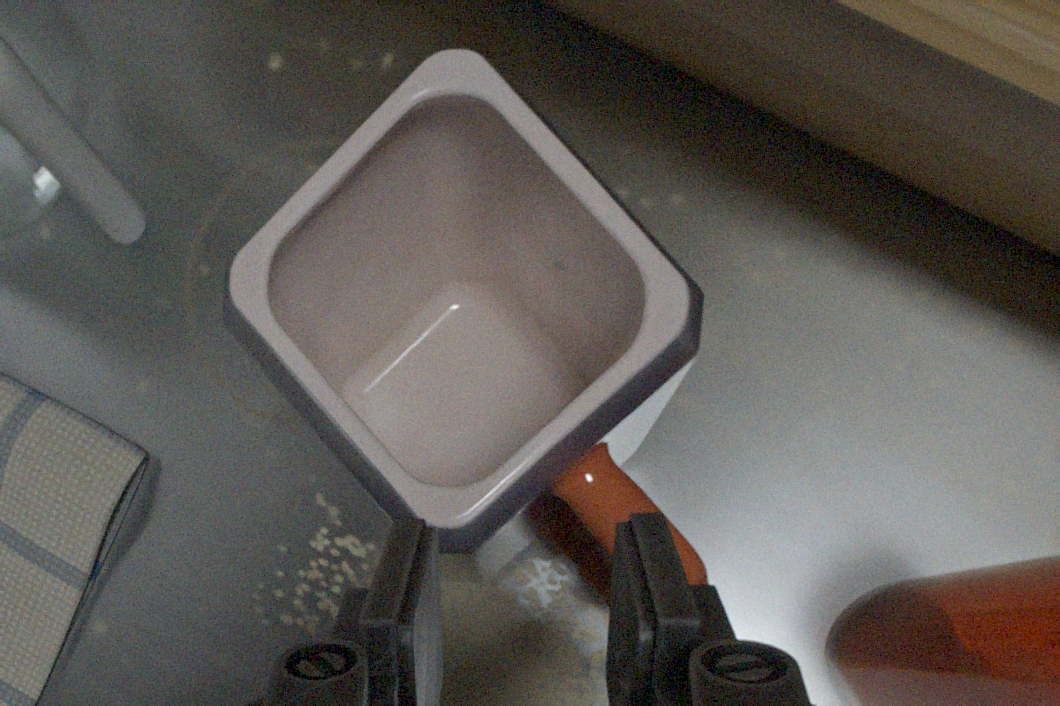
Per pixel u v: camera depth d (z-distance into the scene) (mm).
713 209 269
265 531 300
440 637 155
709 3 203
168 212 299
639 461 277
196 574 306
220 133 294
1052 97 165
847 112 225
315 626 300
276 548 300
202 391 301
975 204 242
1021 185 212
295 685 108
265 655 303
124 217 254
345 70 285
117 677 314
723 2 199
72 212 305
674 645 109
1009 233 255
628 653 122
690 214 270
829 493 268
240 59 291
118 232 259
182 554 306
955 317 259
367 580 295
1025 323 256
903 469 264
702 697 97
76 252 305
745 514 273
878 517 266
